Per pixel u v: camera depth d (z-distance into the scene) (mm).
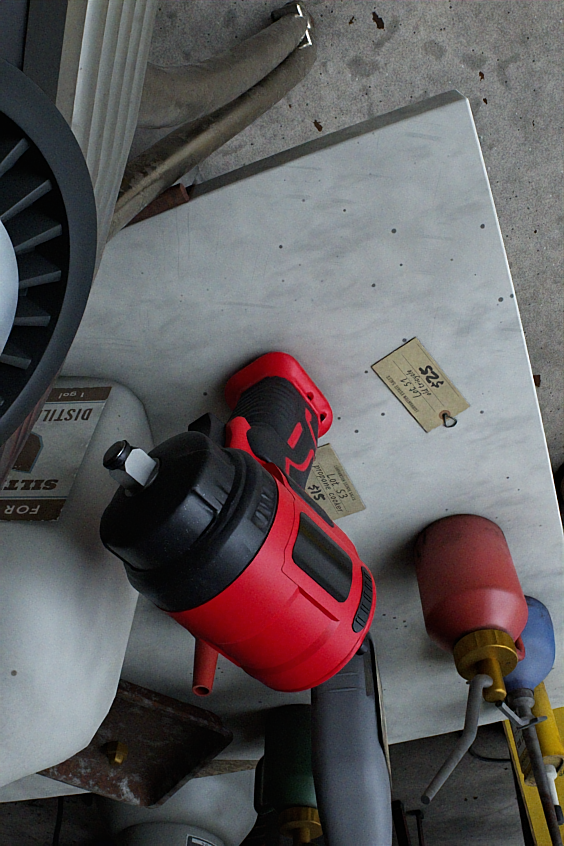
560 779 993
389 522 548
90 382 466
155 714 705
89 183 80
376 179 400
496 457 511
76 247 84
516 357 463
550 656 567
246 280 437
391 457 512
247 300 445
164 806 1127
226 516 283
